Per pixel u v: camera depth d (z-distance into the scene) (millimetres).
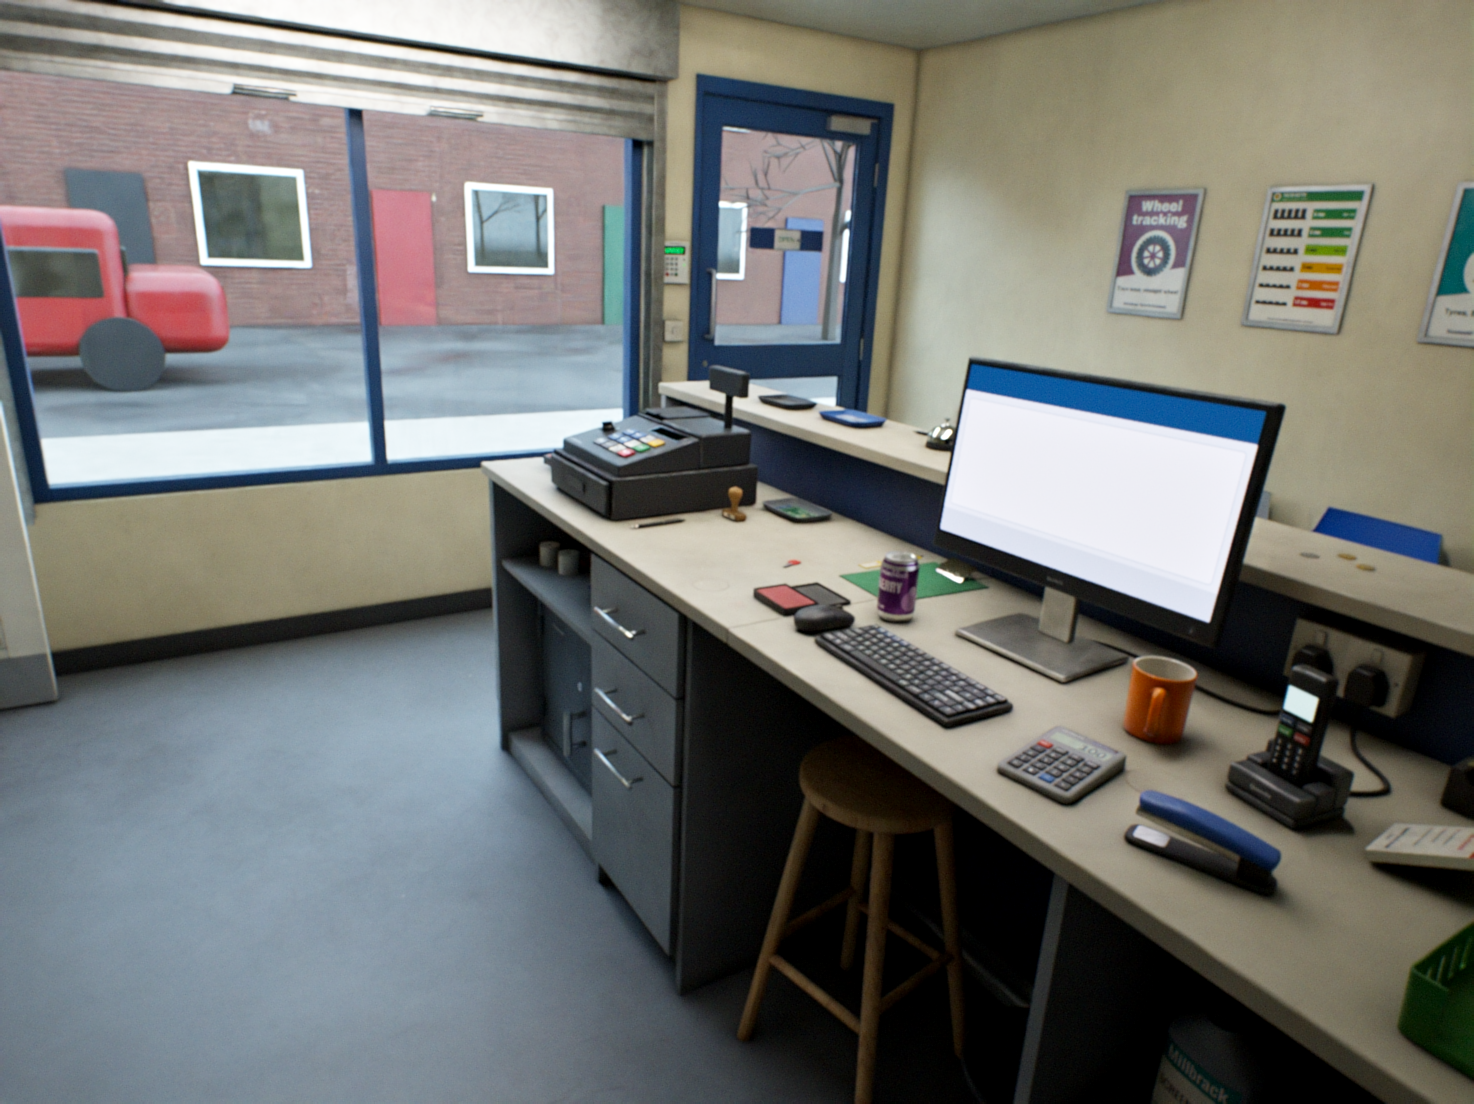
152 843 2397
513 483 2436
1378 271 2881
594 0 3373
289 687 3240
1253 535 1527
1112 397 1429
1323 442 3079
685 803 1848
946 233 4363
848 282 4523
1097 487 1456
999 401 1599
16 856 2325
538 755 2776
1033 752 1190
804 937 2149
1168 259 3447
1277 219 3106
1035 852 1053
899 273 4661
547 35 3324
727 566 1881
